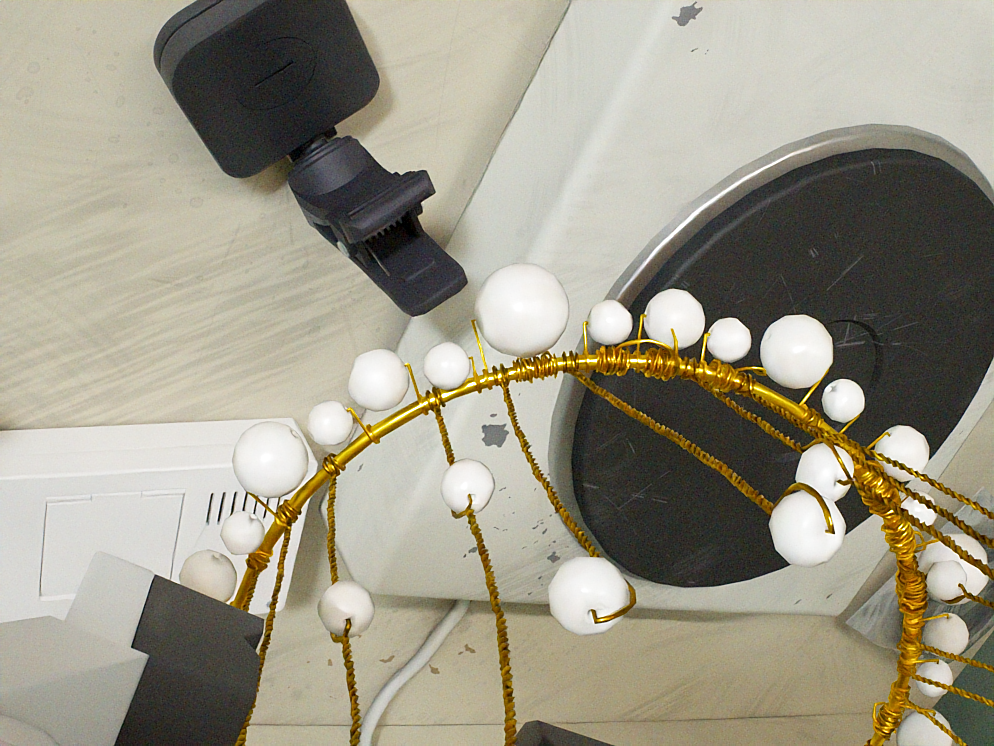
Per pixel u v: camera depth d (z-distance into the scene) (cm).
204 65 33.6
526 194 39.2
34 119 35.4
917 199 42.0
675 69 36.4
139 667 9.0
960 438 53.8
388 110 40.1
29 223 37.2
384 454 43.6
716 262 39.8
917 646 19.5
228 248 40.6
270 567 46.1
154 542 43.1
